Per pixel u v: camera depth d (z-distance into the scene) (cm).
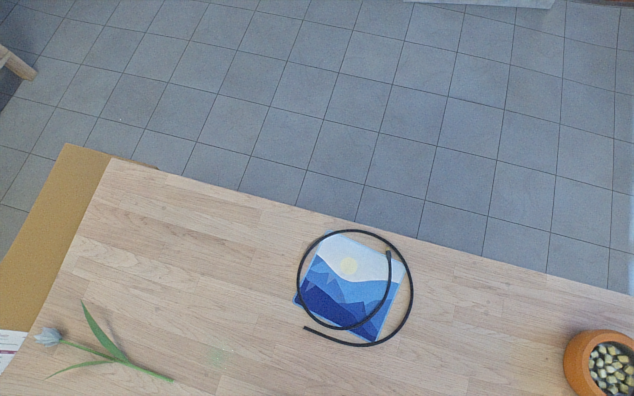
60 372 77.8
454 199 185.2
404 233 180.4
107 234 90.9
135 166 96.6
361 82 208.9
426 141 195.9
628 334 79.4
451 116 200.1
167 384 79.5
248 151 197.4
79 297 86.1
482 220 181.3
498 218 181.4
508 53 212.3
